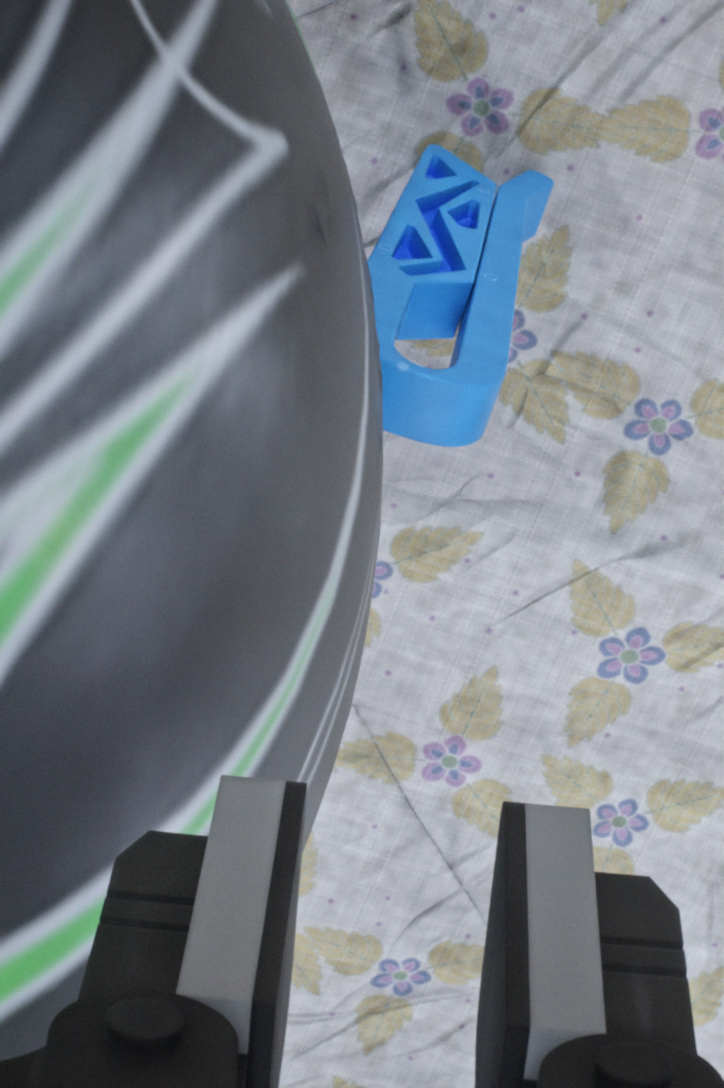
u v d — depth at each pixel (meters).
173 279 0.256
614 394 0.450
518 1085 0.179
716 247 0.435
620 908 0.202
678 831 0.499
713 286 0.439
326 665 0.290
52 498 0.241
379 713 0.487
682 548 0.465
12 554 0.237
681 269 0.438
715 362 0.446
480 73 0.422
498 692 0.483
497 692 0.483
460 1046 0.529
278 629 0.274
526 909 0.192
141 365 0.250
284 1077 0.536
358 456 0.296
